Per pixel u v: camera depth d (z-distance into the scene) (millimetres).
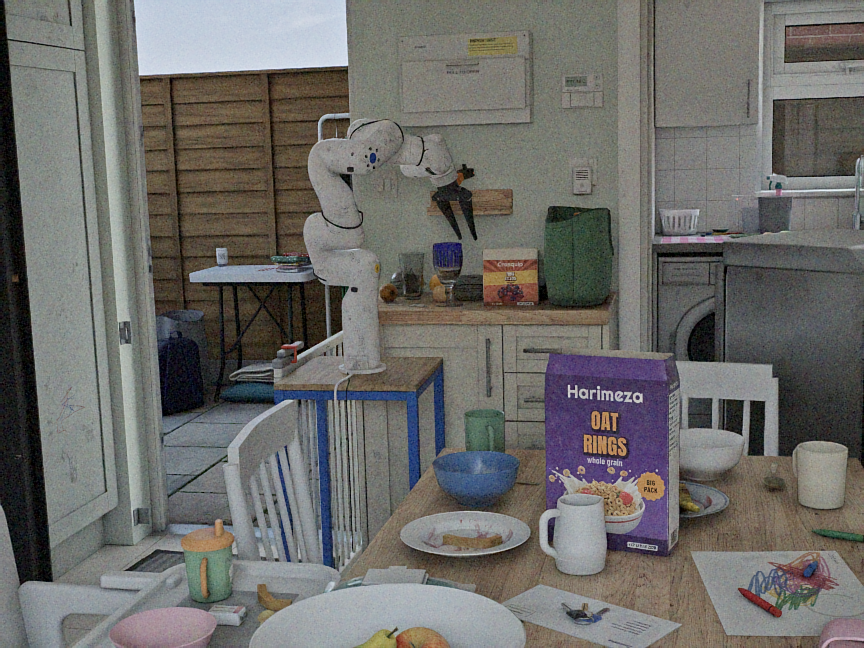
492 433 2138
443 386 3165
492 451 2031
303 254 6307
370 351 2958
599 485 1711
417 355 3327
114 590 1708
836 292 4027
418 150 3003
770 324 4250
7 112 3139
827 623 1316
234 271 6297
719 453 2009
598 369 1686
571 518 1608
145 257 4038
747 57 5137
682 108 5230
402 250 3685
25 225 3459
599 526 1615
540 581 1603
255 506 2005
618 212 3511
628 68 3436
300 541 2205
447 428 3342
